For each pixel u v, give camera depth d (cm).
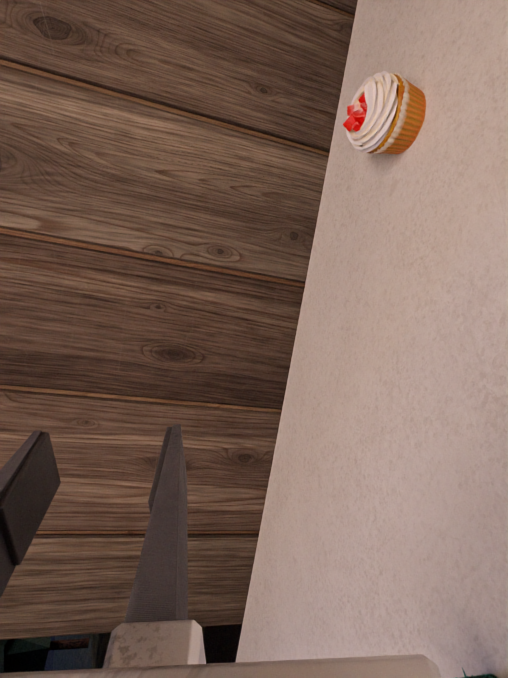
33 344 64.6
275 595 57.5
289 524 56.6
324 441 51.8
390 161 47.3
